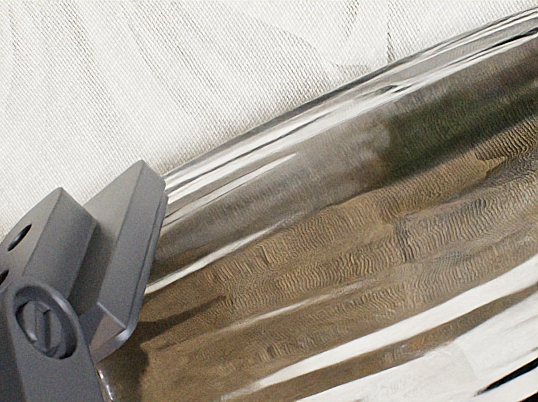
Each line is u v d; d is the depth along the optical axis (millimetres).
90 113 196
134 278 109
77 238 119
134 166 133
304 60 189
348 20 185
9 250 122
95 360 105
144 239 117
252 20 187
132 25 188
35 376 86
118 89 194
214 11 186
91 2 187
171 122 196
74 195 203
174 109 195
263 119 194
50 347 92
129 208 119
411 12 184
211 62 190
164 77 192
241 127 195
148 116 196
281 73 190
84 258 116
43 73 193
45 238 112
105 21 188
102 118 196
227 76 191
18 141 199
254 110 194
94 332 101
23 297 96
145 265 116
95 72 193
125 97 194
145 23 188
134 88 194
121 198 125
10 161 201
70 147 199
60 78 194
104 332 101
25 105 196
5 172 202
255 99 193
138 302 109
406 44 186
